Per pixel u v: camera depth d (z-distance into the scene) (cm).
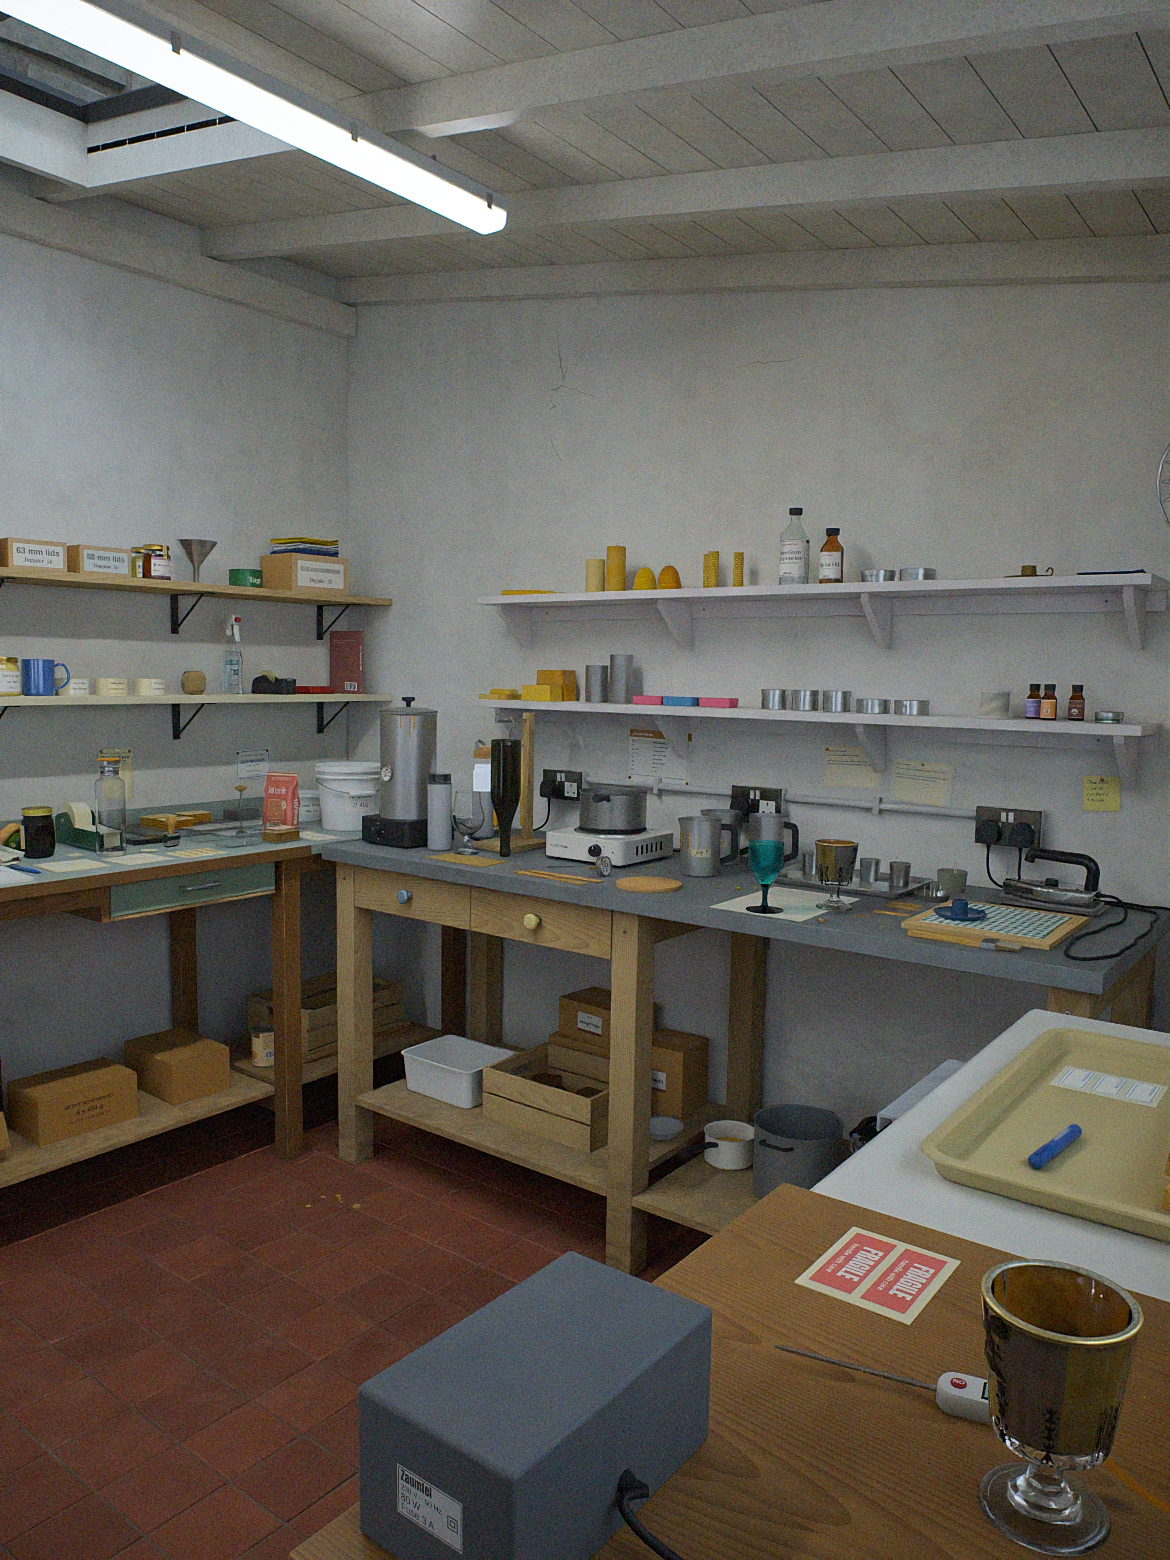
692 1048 296.4
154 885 271.6
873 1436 73.0
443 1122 290.6
